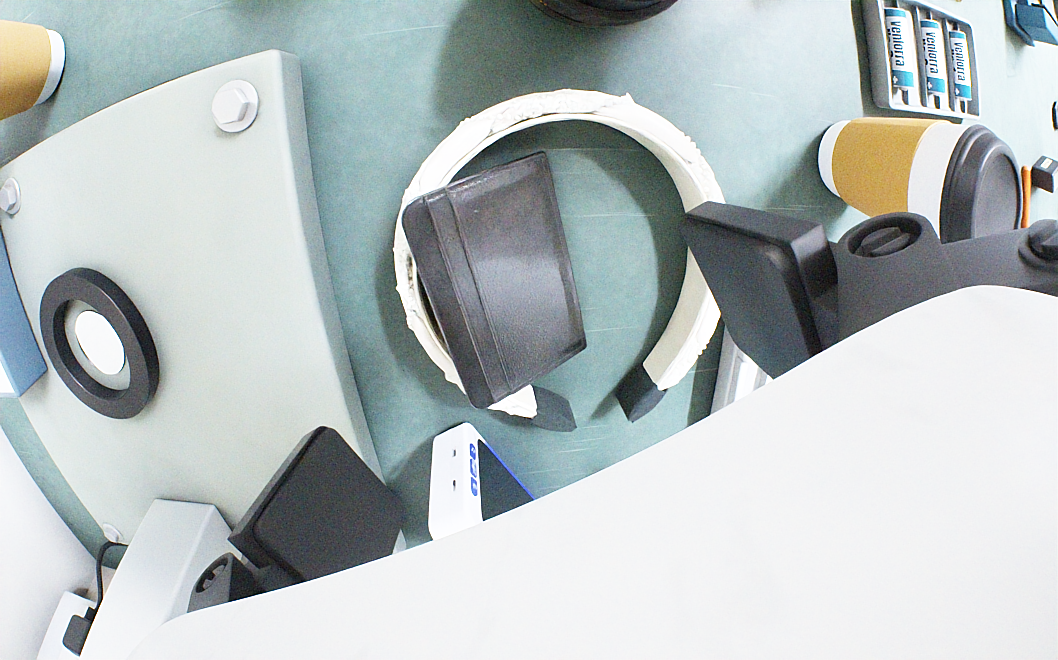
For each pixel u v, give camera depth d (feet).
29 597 0.623
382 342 0.718
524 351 0.671
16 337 0.481
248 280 0.553
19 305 0.492
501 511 0.707
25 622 0.548
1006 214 0.323
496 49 0.531
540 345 0.685
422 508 0.909
